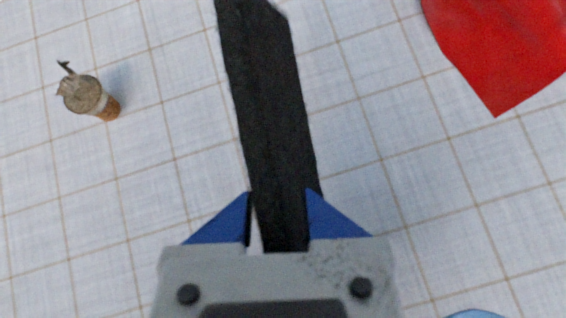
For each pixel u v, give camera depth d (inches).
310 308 3.58
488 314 9.54
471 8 11.16
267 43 6.91
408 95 11.03
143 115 12.11
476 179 10.30
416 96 10.99
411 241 10.22
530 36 10.35
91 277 11.27
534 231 9.84
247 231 6.15
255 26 6.54
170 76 12.25
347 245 5.49
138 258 11.18
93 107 10.85
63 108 12.57
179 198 11.38
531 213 9.94
